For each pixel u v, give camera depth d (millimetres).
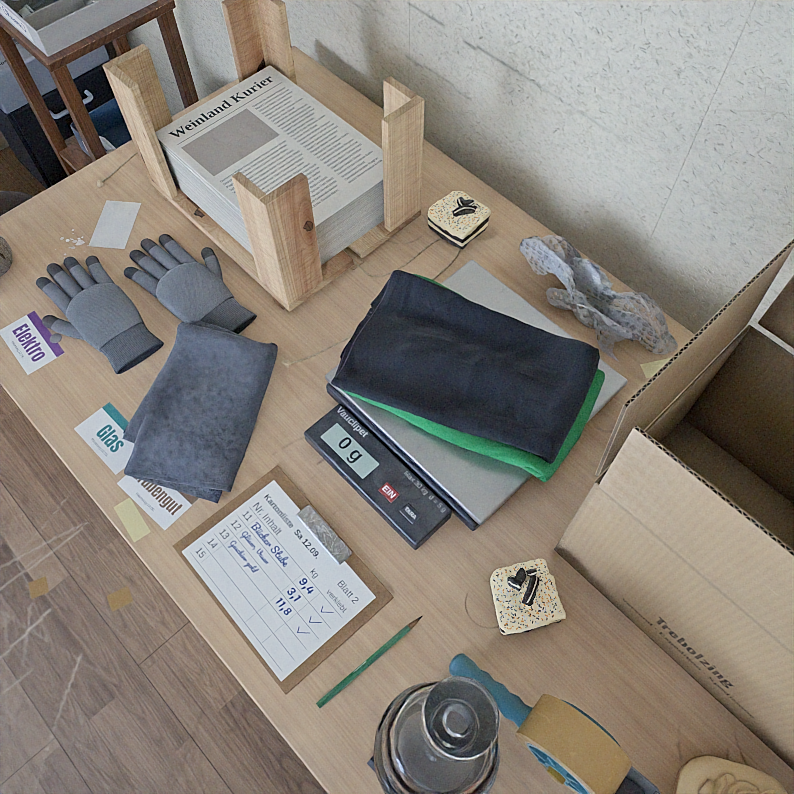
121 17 1389
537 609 865
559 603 869
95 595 1659
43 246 1186
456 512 941
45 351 1088
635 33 917
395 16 1235
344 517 963
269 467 998
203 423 998
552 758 704
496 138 1238
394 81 1019
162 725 1528
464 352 993
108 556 1703
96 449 1011
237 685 1566
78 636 1616
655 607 818
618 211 1132
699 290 1109
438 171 1265
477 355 992
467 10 1104
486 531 953
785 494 966
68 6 1376
